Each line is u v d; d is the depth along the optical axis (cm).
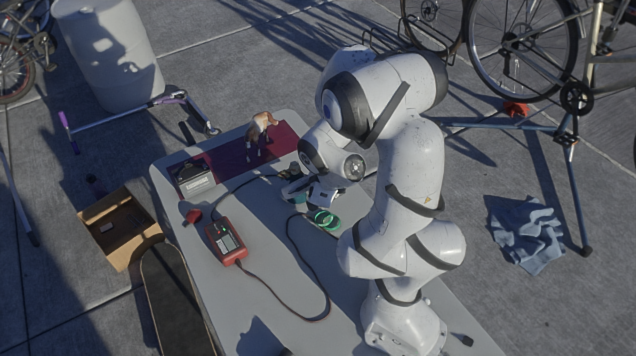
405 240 79.2
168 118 283.4
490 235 209.0
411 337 97.4
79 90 311.4
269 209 134.4
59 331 187.9
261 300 114.0
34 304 197.4
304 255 122.6
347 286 115.4
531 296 186.7
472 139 254.3
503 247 203.8
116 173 251.9
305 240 126.0
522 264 196.9
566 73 191.7
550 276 192.5
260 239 127.1
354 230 80.2
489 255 201.7
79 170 255.4
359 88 62.0
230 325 109.8
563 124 242.4
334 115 64.1
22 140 277.3
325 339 106.1
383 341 103.9
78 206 236.4
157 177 146.4
